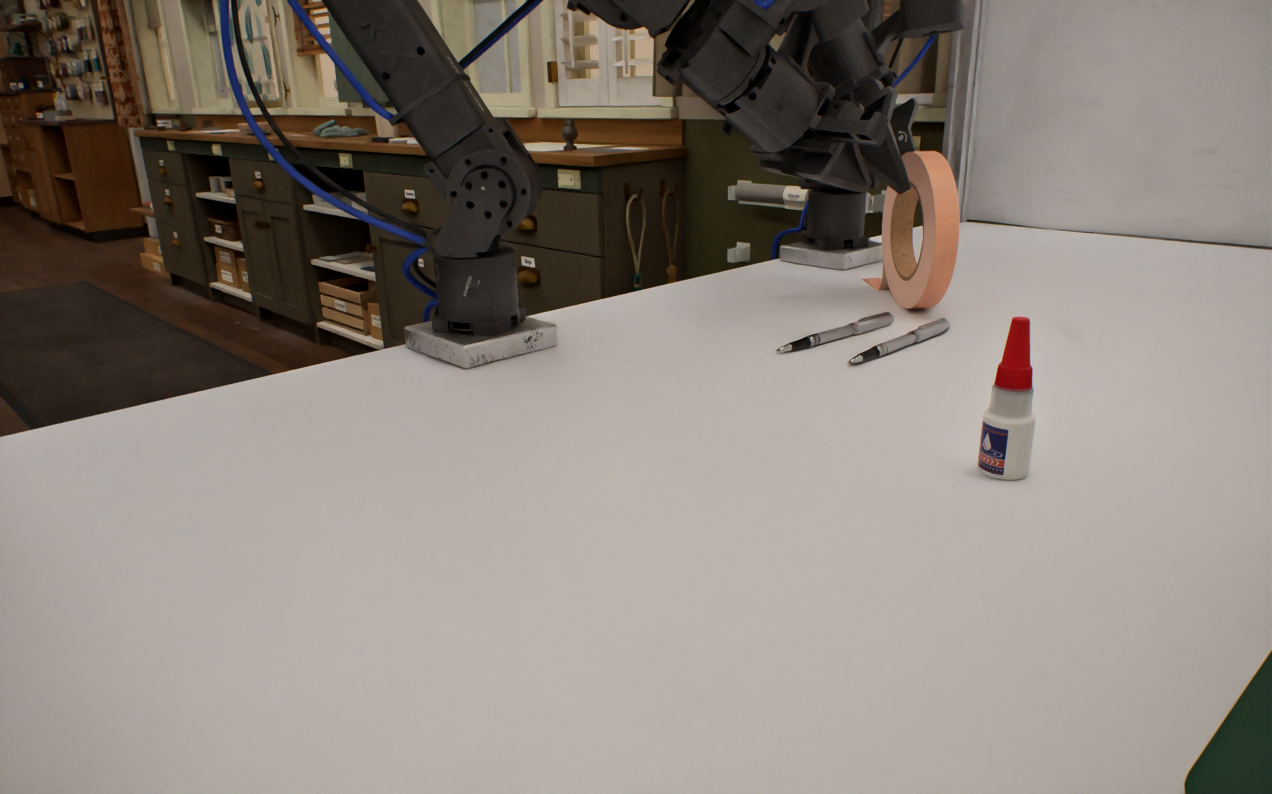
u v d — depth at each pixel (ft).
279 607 1.169
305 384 2.059
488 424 1.783
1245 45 3.193
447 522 1.385
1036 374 1.983
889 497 1.425
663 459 1.593
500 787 0.858
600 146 8.267
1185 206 3.448
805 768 0.871
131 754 0.914
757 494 1.449
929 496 1.425
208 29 14.430
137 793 0.863
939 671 1.007
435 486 1.511
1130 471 1.493
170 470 1.607
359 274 11.136
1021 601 1.135
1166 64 3.378
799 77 2.114
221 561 1.288
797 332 2.365
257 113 14.149
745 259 7.744
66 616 1.162
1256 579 1.169
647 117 8.100
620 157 7.469
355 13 1.984
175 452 1.687
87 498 1.504
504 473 1.555
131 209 18.147
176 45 16.244
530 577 1.223
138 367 11.588
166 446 1.718
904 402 1.837
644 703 0.968
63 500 1.499
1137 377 1.945
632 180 7.673
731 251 7.625
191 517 1.425
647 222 7.903
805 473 1.520
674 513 1.393
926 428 1.699
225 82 15.946
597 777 0.867
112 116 21.710
